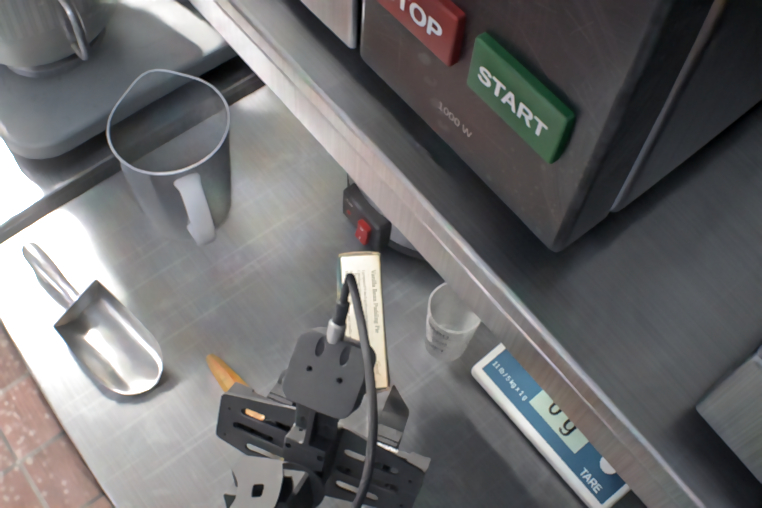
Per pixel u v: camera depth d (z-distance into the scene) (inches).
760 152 13.98
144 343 32.86
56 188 36.60
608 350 12.13
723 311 12.51
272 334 33.98
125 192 36.66
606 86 9.00
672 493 11.52
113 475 30.93
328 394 20.75
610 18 8.33
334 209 36.77
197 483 31.02
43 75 37.11
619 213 13.22
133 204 36.40
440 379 33.47
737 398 10.05
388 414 24.26
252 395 24.13
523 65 10.04
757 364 9.38
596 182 10.47
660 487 11.77
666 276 12.74
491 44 10.19
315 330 20.84
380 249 35.99
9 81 37.10
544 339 12.28
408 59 12.22
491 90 10.63
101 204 36.32
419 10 10.91
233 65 40.19
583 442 31.23
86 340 33.20
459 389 33.31
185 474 31.15
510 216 13.08
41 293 34.21
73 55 37.31
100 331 33.34
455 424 32.64
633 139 10.14
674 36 8.32
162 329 33.81
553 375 12.69
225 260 35.38
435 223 13.14
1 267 34.65
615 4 8.14
